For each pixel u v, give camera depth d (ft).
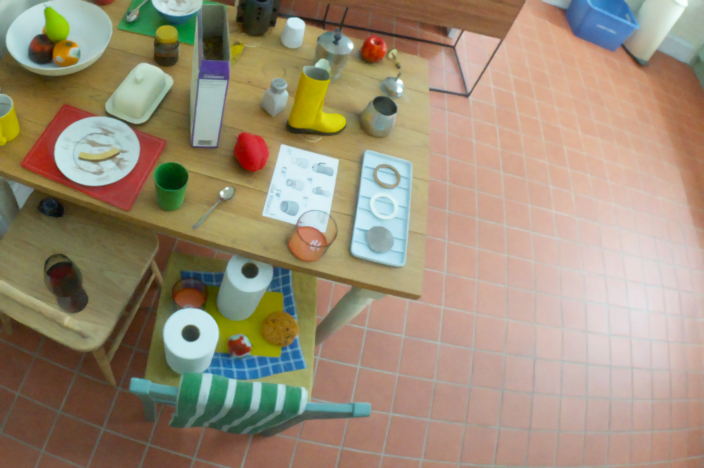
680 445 3.762
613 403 4.473
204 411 2.657
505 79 8.505
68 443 4.403
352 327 5.459
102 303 4.101
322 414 2.485
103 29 4.620
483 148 7.371
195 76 3.670
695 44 9.275
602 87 8.647
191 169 3.914
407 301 5.686
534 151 7.383
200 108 3.685
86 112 4.193
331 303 5.663
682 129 8.018
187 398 2.427
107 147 3.943
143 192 3.750
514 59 8.925
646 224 6.403
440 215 6.529
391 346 5.293
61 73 4.177
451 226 6.414
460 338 5.329
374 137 4.231
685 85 9.091
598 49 9.533
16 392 4.716
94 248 4.442
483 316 5.514
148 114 4.188
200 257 4.438
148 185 3.793
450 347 5.256
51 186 3.723
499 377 4.946
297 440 4.565
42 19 4.698
